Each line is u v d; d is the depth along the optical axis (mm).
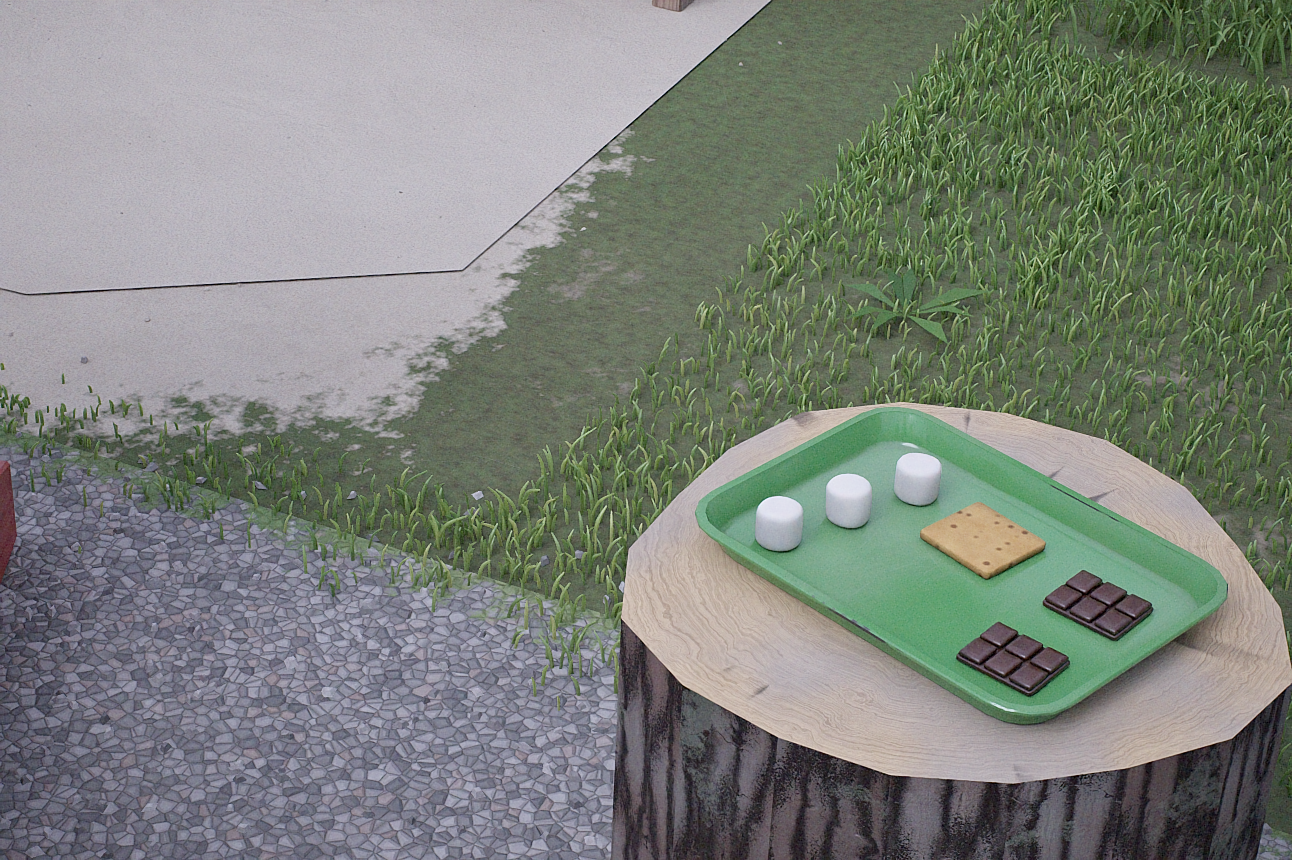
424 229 3081
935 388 2814
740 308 2941
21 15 3527
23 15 3527
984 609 1717
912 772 1583
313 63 3441
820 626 1700
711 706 1634
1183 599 1735
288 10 3576
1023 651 1668
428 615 2464
